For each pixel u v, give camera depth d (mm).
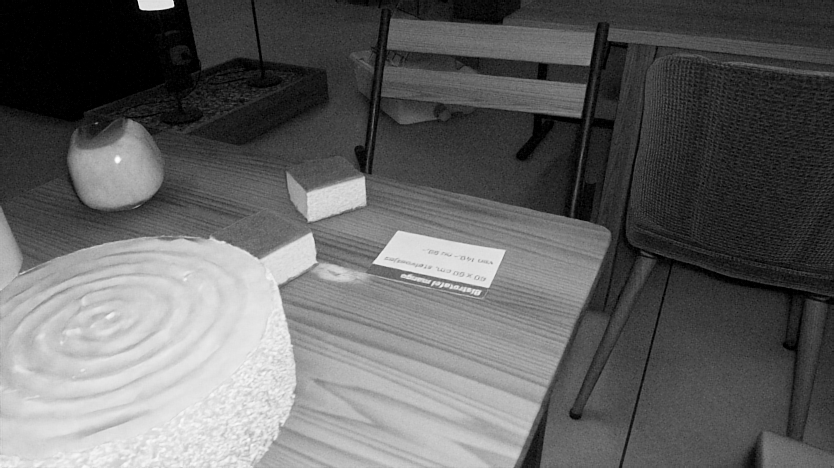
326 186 570
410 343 431
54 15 2713
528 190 2254
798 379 1072
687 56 904
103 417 288
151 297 368
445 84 1092
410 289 487
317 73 3032
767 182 919
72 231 574
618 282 1749
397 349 426
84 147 562
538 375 402
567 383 1408
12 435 281
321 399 387
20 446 275
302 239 496
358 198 596
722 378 1417
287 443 358
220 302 368
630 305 1183
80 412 293
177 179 668
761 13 1358
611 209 1472
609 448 1249
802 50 1107
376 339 436
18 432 282
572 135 2715
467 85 1080
